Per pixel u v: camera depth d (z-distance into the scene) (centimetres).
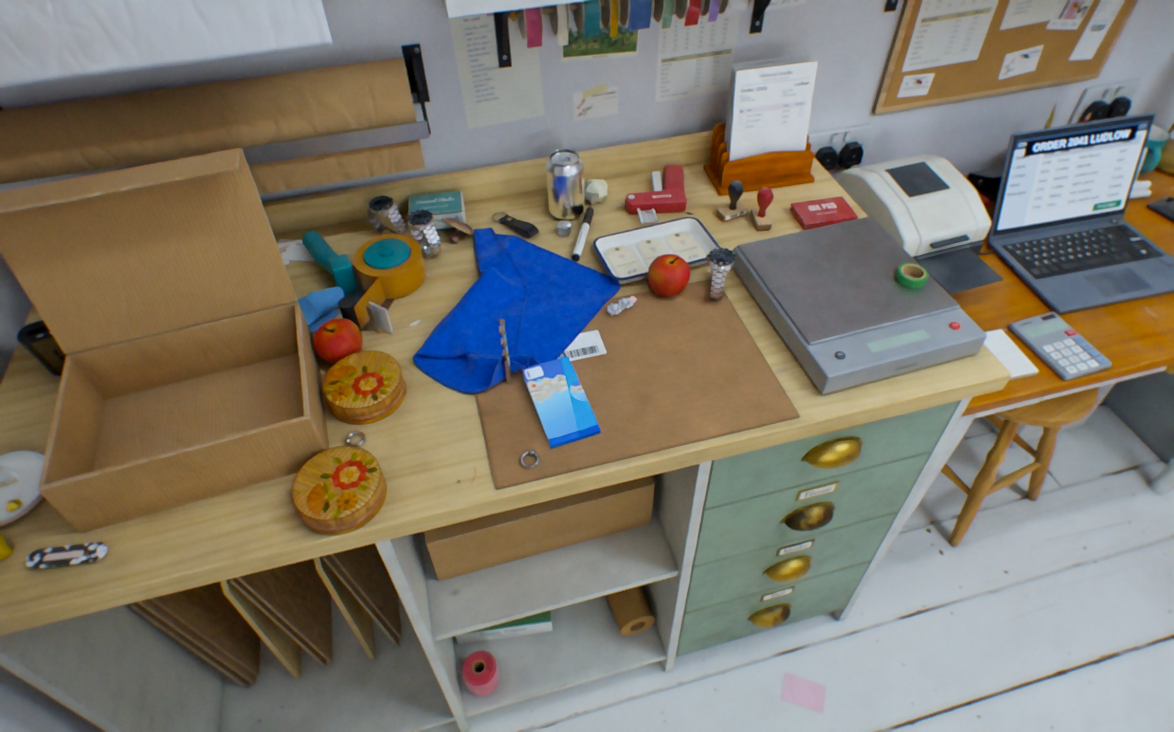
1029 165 140.9
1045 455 177.7
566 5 110.1
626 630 156.3
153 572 84.1
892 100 147.8
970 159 167.7
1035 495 188.9
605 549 132.1
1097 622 168.8
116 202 87.1
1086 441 204.6
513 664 155.2
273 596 135.9
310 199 125.9
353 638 159.5
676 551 127.8
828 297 108.3
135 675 119.5
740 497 113.9
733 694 158.8
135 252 90.9
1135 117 141.1
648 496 127.6
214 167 83.8
